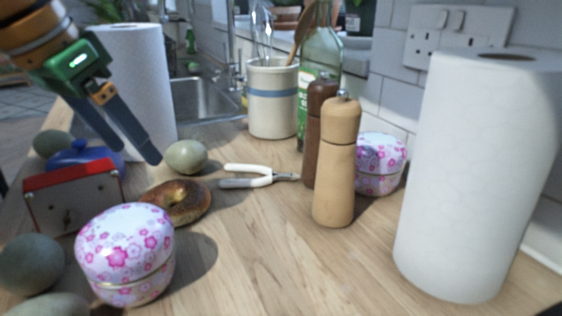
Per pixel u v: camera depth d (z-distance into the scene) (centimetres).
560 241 36.0
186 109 124.0
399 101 54.0
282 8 99.6
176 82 119.3
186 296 34.4
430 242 32.1
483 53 29.5
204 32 169.9
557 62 25.3
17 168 254.8
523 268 37.1
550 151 26.0
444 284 32.8
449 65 26.5
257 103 67.2
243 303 33.5
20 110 381.0
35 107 390.3
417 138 32.3
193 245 41.3
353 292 34.5
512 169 26.2
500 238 29.3
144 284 31.6
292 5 102.6
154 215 33.5
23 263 31.9
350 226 44.1
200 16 171.5
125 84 55.5
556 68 23.6
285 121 68.4
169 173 57.8
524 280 35.6
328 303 33.3
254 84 65.9
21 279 31.6
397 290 34.6
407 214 34.6
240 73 96.9
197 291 34.9
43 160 63.1
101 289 31.1
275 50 94.5
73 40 29.6
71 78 29.1
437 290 33.5
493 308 32.5
